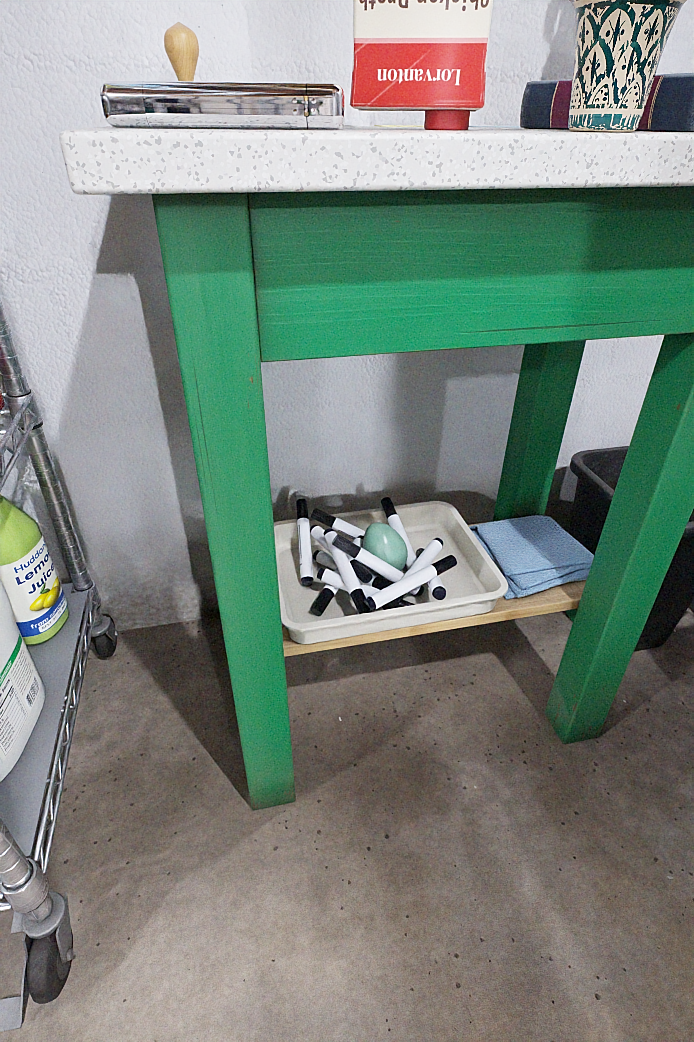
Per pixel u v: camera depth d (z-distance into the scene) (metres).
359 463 0.960
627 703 0.924
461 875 0.711
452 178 0.358
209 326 0.413
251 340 0.425
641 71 0.374
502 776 0.819
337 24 0.637
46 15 0.583
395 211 0.407
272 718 0.674
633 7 0.352
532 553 0.823
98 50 0.606
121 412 0.824
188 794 0.794
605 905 0.685
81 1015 0.598
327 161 0.338
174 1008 0.603
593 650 0.752
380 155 0.342
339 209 0.399
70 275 0.715
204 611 1.061
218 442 0.465
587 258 0.458
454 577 0.805
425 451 0.976
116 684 0.947
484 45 0.384
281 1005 0.606
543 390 0.811
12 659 0.631
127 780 0.810
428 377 0.900
